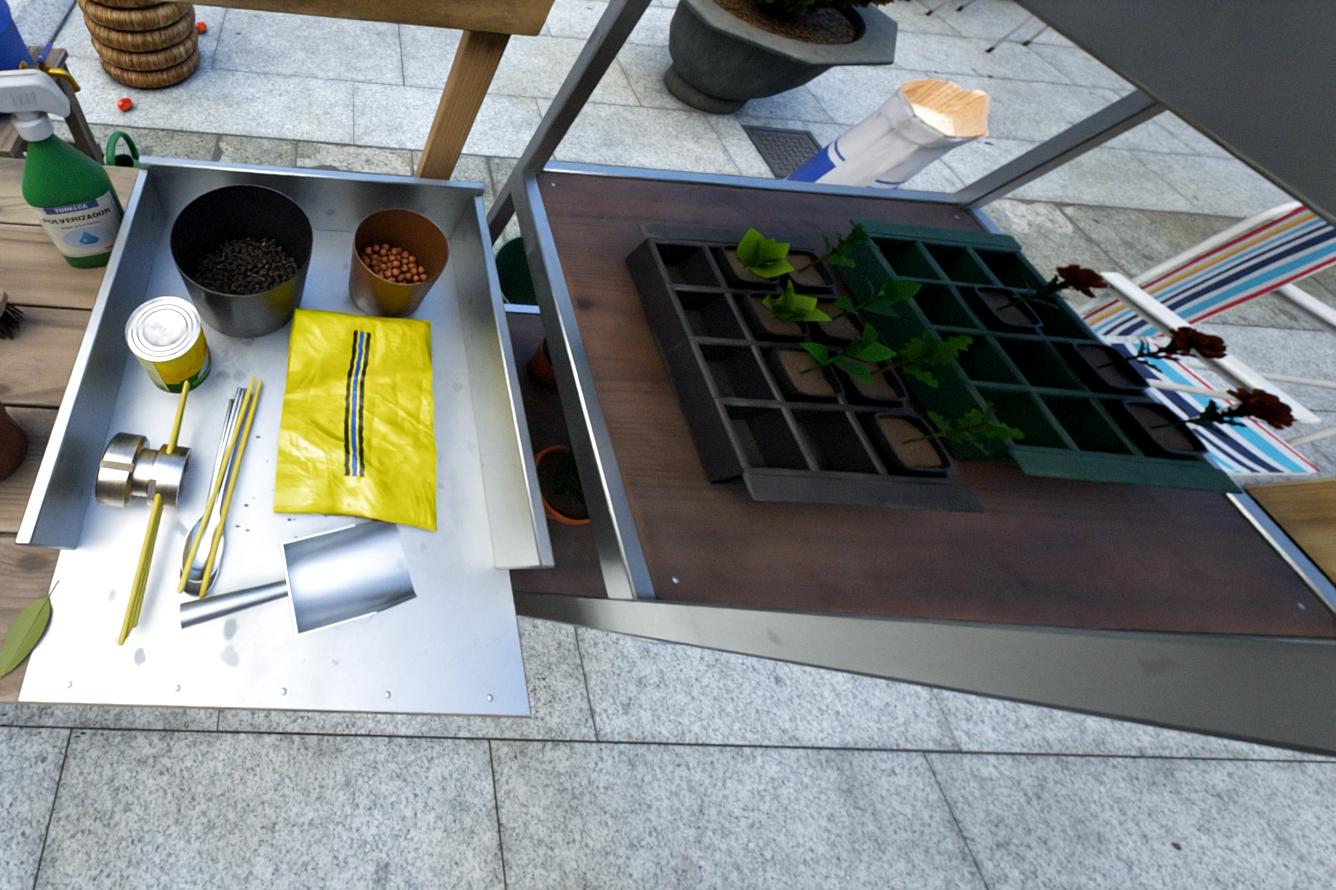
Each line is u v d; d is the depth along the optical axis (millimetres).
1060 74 2862
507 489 470
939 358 400
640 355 492
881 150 1608
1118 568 414
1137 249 2088
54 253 648
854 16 2104
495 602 468
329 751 1036
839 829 1030
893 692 1168
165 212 680
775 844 1011
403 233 635
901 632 213
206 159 1960
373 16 454
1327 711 126
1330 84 130
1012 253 554
